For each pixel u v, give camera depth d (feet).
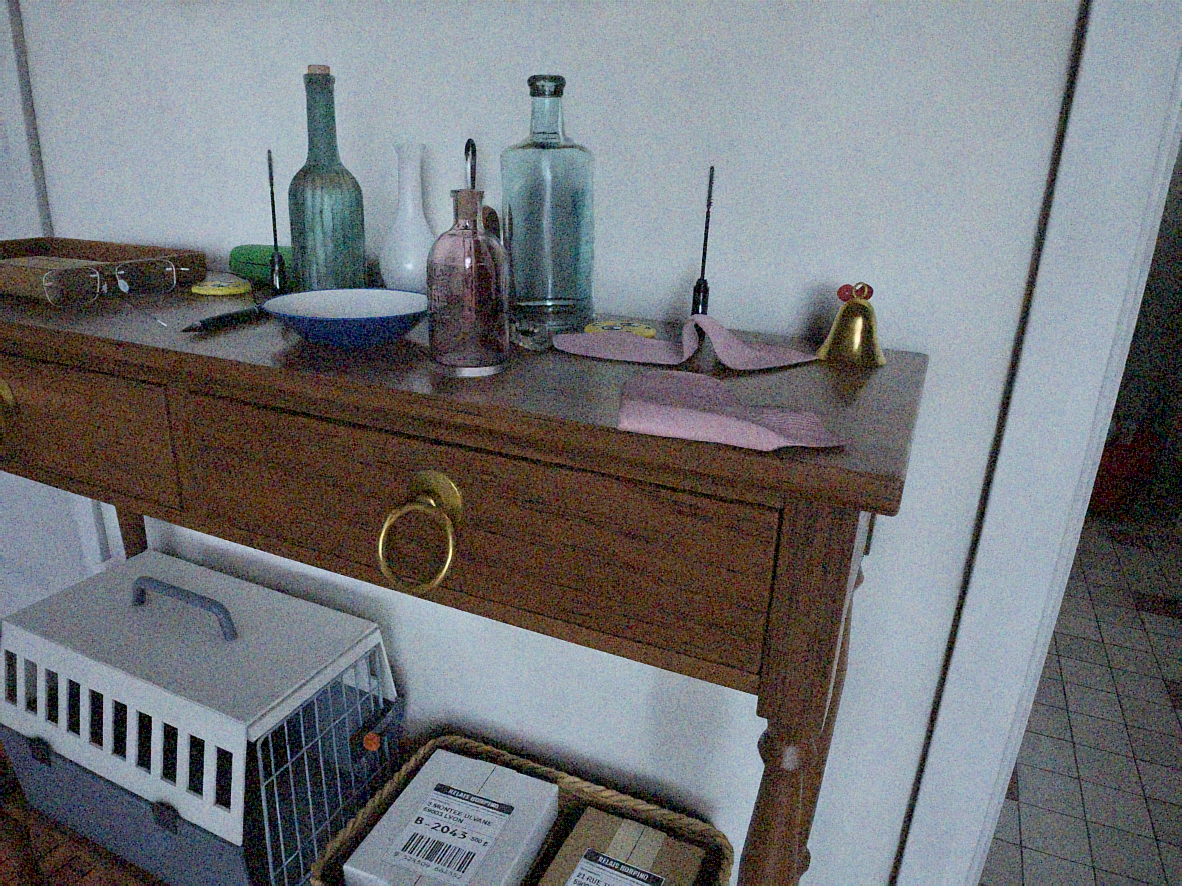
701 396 1.556
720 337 1.914
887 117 1.996
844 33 1.978
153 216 3.141
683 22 2.126
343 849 2.601
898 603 2.365
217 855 2.539
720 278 2.295
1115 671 5.248
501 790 2.780
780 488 1.303
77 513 3.885
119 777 2.665
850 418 1.503
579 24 2.239
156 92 2.947
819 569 1.364
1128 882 3.627
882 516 2.308
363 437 1.700
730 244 2.254
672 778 2.912
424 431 1.636
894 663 2.426
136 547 3.561
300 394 1.669
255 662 2.696
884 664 2.441
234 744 2.426
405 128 2.563
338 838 2.581
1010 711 2.283
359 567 1.832
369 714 3.253
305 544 1.874
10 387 2.188
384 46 2.506
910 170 2.011
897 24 1.925
